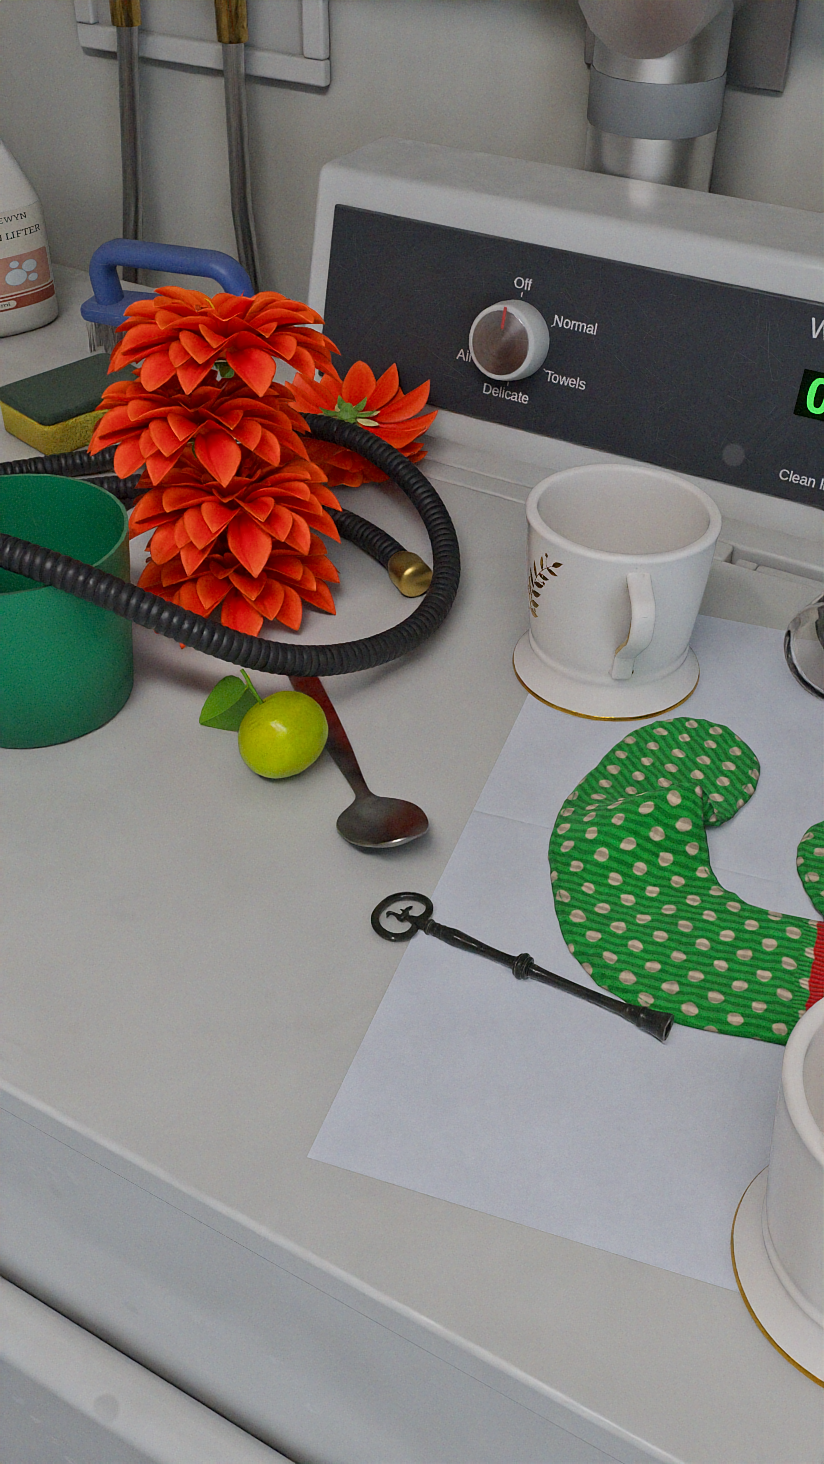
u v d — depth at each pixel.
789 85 0.958
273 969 0.599
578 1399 0.455
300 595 0.807
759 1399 0.455
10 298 1.108
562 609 0.710
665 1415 0.451
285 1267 0.507
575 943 0.606
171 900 0.631
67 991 0.588
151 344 0.711
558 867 0.643
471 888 0.638
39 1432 0.683
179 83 1.210
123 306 1.086
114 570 0.682
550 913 0.626
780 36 0.937
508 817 0.676
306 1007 0.583
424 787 0.694
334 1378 0.549
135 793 0.688
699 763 0.703
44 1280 0.661
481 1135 0.534
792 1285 0.462
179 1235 0.551
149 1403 0.622
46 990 0.589
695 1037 0.572
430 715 0.740
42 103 1.299
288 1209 0.508
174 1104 0.544
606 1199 0.512
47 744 0.714
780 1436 0.446
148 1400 0.623
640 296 0.884
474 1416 0.503
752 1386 0.459
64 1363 0.637
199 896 0.633
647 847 0.636
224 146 1.222
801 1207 0.433
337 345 1.004
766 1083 0.554
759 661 0.781
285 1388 0.580
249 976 0.596
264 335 0.689
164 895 0.633
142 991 0.589
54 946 0.608
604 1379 0.460
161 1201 0.542
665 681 0.740
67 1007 0.582
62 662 0.684
